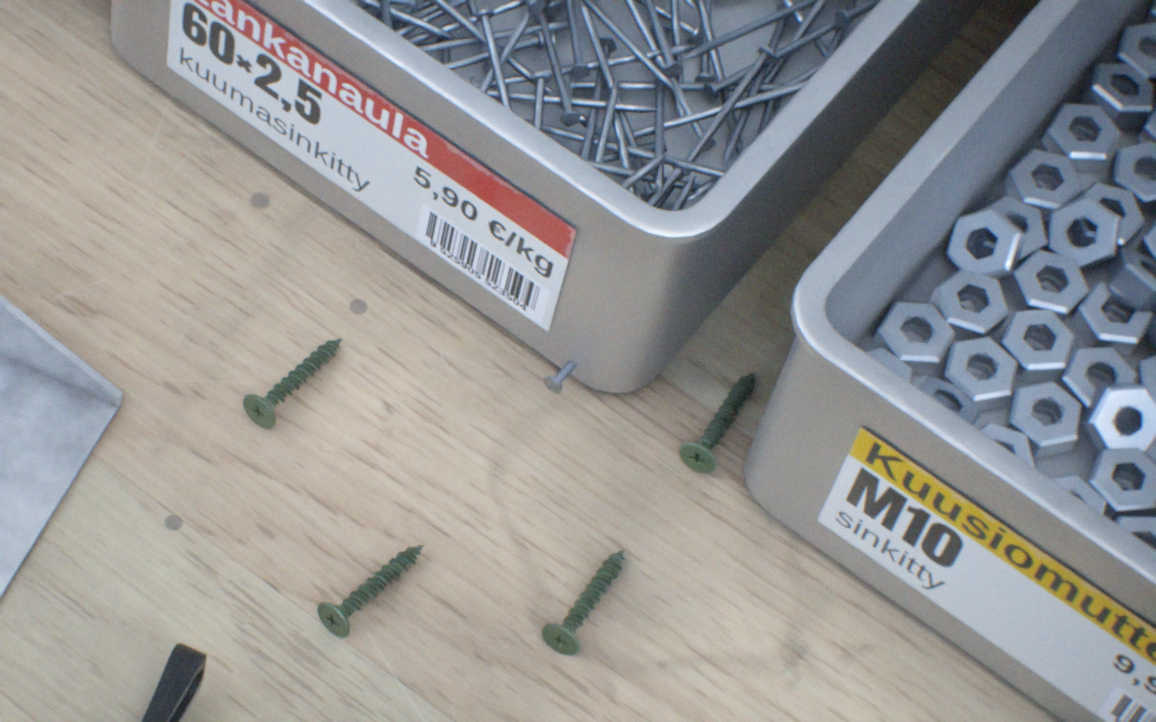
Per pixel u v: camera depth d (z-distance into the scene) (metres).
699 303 0.796
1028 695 0.778
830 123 0.795
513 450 0.799
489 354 0.811
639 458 0.801
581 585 0.783
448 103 0.746
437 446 0.797
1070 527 0.707
